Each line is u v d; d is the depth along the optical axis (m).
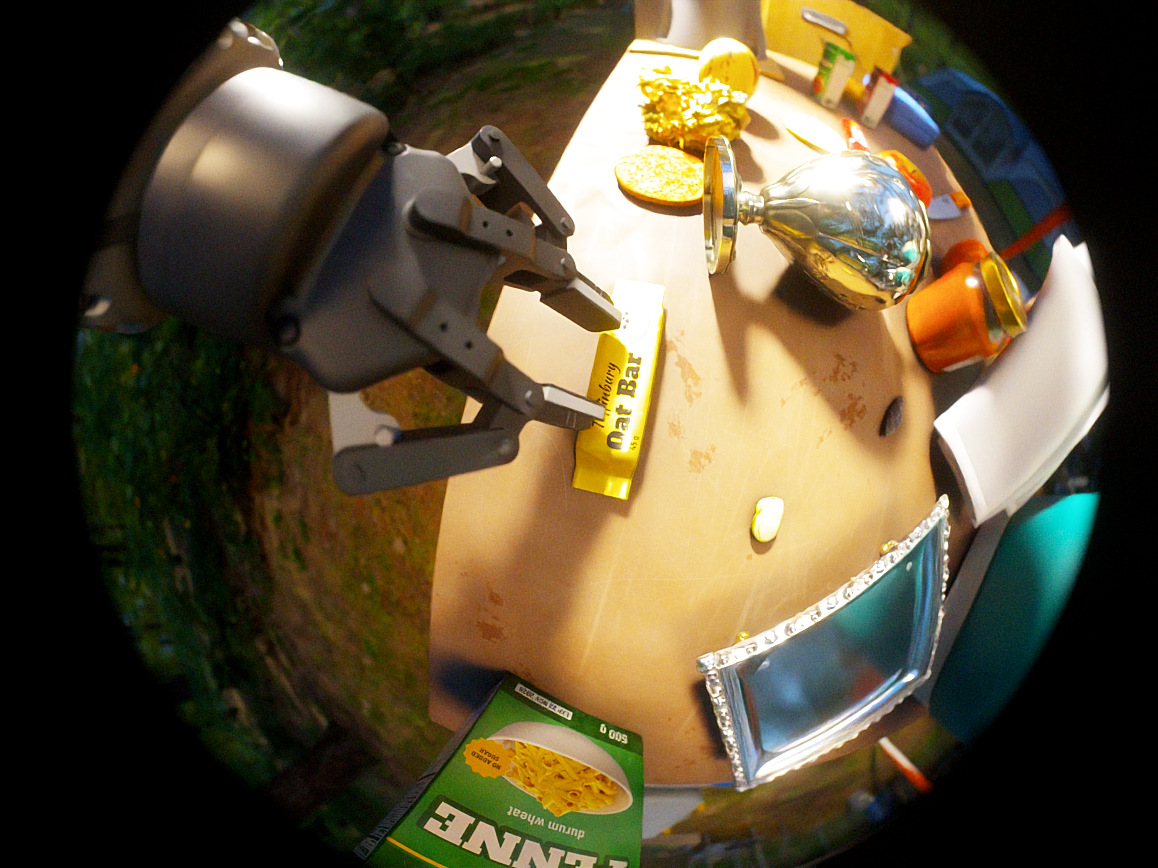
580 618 0.148
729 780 0.088
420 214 0.059
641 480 0.158
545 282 0.114
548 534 0.160
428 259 0.070
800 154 0.183
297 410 1.316
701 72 0.169
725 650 0.097
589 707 0.132
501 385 0.090
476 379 0.081
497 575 0.159
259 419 1.098
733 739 0.077
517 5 3.454
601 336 0.156
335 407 0.059
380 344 0.063
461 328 0.074
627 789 0.066
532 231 0.090
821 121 0.191
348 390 0.059
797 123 0.179
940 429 0.109
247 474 1.373
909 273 0.080
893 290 0.091
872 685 0.071
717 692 0.088
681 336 0.169
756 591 0.135
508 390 0.092
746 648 0.094
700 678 0.127
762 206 0.121
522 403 0.097
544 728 0.104
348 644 0.997
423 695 0.895
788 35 0.215
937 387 0.129
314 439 1.243
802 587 0.130
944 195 0.144
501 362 0.090
